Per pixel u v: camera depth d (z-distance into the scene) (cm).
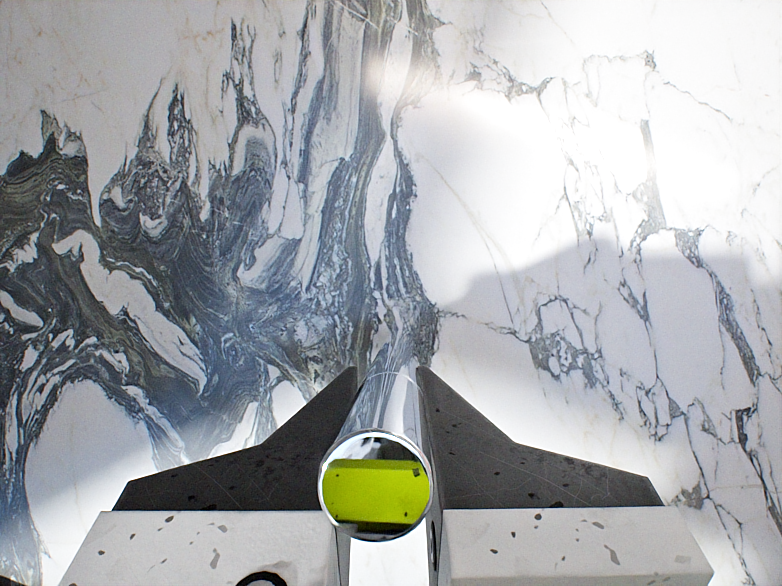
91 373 21.3
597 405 20.1
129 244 20.9
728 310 19.7
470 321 20.3
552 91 19.7
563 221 19.9
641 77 19.4
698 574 6.9
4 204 21.2
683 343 19.8
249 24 20.2
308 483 8.6
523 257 20.0
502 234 20.0
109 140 20.8
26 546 21.9
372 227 20.3
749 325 19.7
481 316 20.2
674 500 20.1
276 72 20.2
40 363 21.4
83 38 20.6
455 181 20.0
